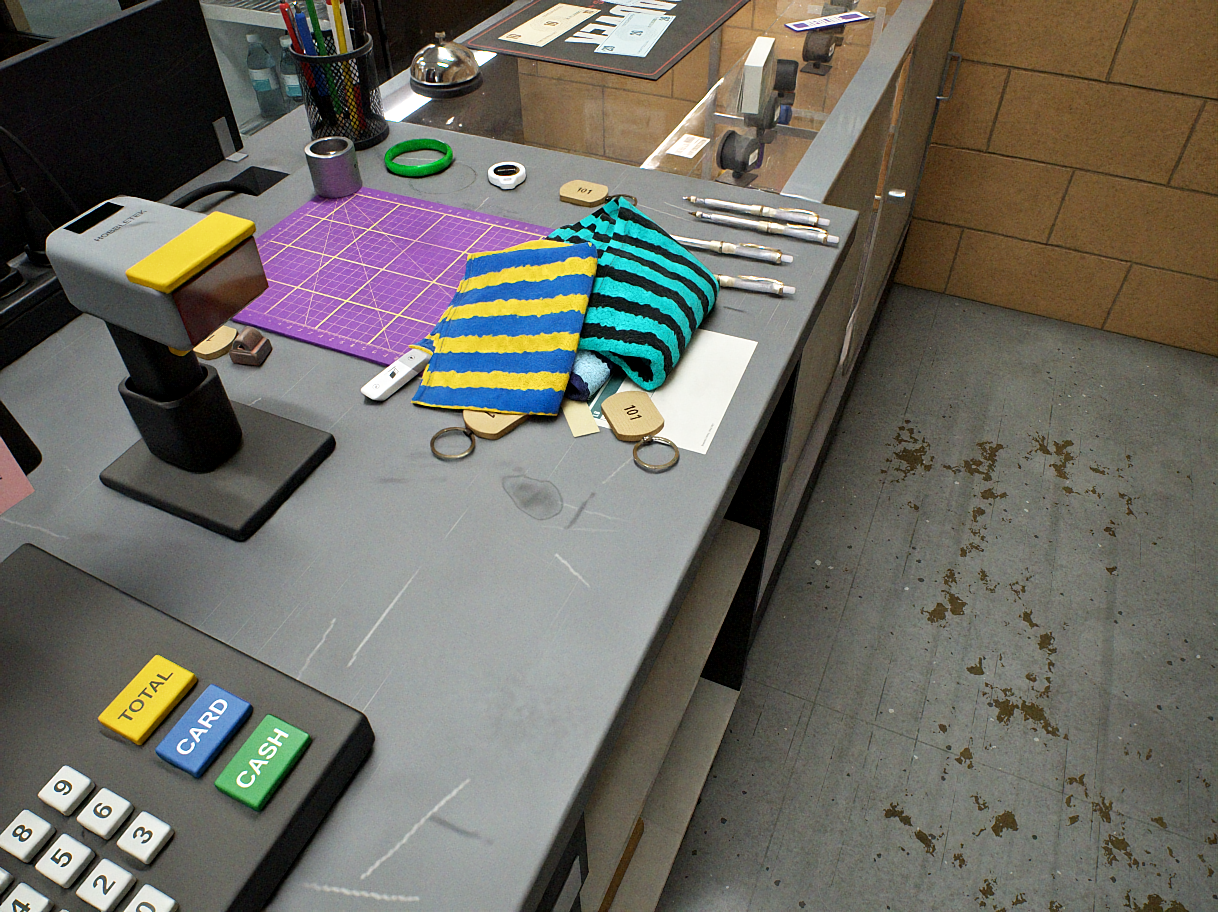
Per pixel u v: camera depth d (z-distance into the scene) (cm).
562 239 66.7
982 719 146.3
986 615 161.3
